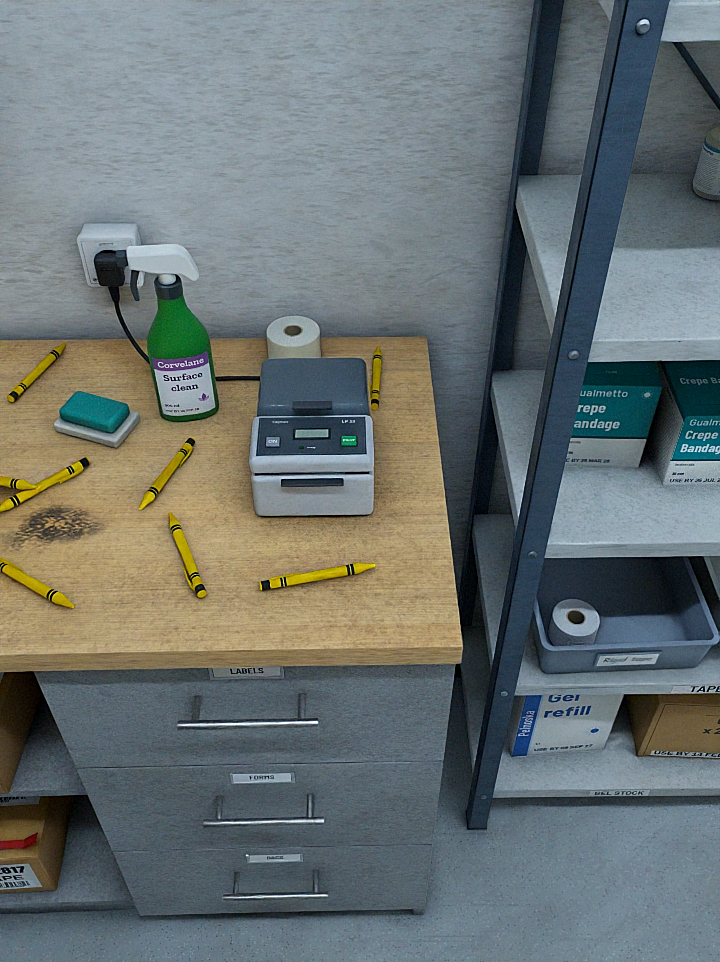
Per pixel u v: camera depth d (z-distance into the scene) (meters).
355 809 1.354
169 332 1.199
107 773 1.262
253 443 1.115
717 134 1.160
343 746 1.225
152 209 1.302
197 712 1.114
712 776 1.731
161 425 1.296
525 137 1.212
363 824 1.389
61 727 1.175
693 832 1.810
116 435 1.257
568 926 1.687
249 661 1.046
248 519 1.169
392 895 1.582
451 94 1.196
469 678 1.878
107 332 1.448
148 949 1.660
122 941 1.669
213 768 1.259
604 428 1.269
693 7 0.754
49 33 1.136
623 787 1.714
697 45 1.161
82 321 1.433
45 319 1.429
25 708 1.407
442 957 1.650
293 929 1.682
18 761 1.386
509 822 1.822
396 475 1.225
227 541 1.143
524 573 1.256
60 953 1.656
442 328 1.454
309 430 1.127
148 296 1.403
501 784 1.717
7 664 1.040
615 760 1.752
